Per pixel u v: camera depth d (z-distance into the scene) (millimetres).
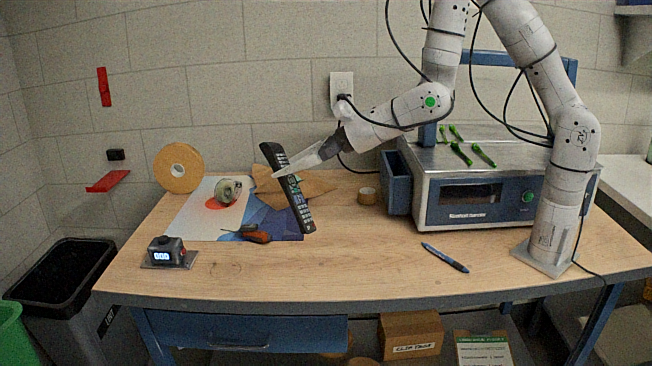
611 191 968
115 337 1188
